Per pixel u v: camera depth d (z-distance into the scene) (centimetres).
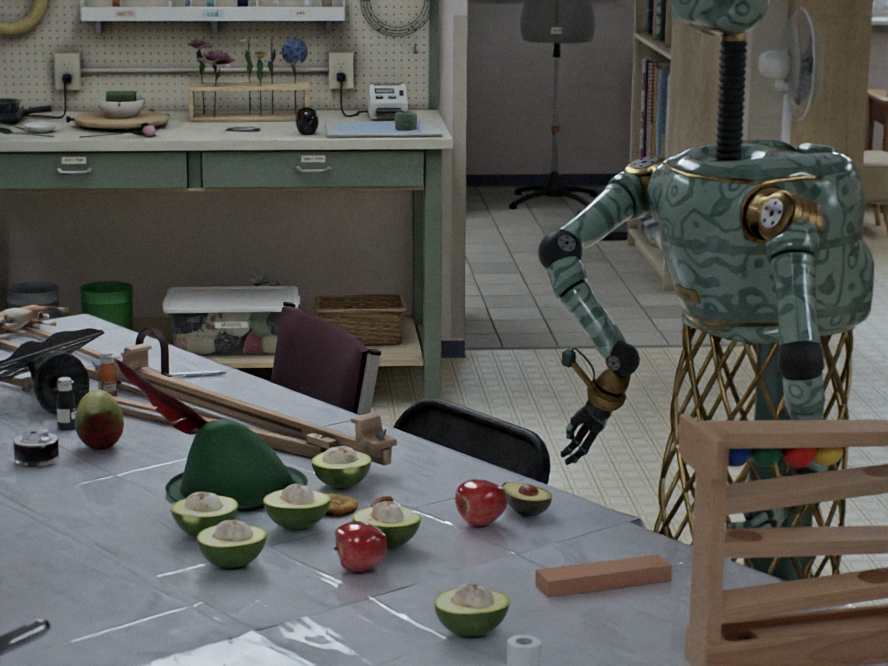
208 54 657.0
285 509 324.3
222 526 310.3
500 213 976.1
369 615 294.0
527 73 1033.5
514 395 669.4
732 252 321.7
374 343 664.5
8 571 310.2
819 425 271.2
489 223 951.9
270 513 326.0
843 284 330.6
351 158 627.7
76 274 698.1
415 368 701.4
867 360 715.3
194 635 286.4
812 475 274.8
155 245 697.5
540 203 1001.8
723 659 271.4
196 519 320.1
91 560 315.0
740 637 279.3
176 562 314.3
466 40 687.1
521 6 1024.4
